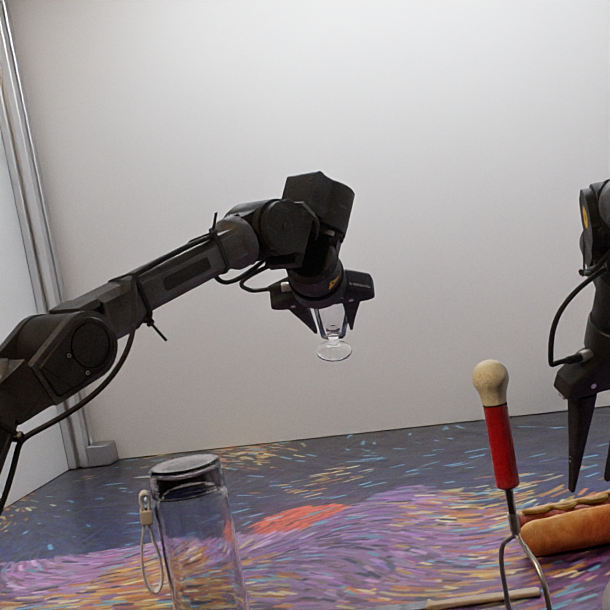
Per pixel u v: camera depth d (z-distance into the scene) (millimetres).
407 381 2017
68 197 2134
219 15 2011
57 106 2114
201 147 2054
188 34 2030
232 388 2104
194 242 1197
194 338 2109
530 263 1933
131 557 1568
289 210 1276
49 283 2125
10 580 1561
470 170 1937
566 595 1187
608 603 1014
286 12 1980
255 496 1763
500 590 1230
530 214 1922
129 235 2114
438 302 1983
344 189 1345
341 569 1379
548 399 1958
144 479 1992
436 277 1978
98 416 2182
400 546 1423
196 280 1198
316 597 1303
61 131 2119
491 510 1500
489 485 1609
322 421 2068
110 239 2124
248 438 2110
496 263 1948
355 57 1960
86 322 1084
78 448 2158
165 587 1424
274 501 1717
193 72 2038
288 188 1347
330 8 1959
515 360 1963
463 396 1995
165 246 2098
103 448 2146
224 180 2051
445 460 1777
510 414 1979
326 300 1377
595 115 1873
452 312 1979
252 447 2090
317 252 1328
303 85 1990
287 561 1441
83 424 2159
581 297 1920
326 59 1973
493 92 1909
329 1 1958
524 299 1945
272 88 2005
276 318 2063
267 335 2072
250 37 2002
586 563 1263
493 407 1007
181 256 1193
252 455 2029
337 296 1387
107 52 2074
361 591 1297
